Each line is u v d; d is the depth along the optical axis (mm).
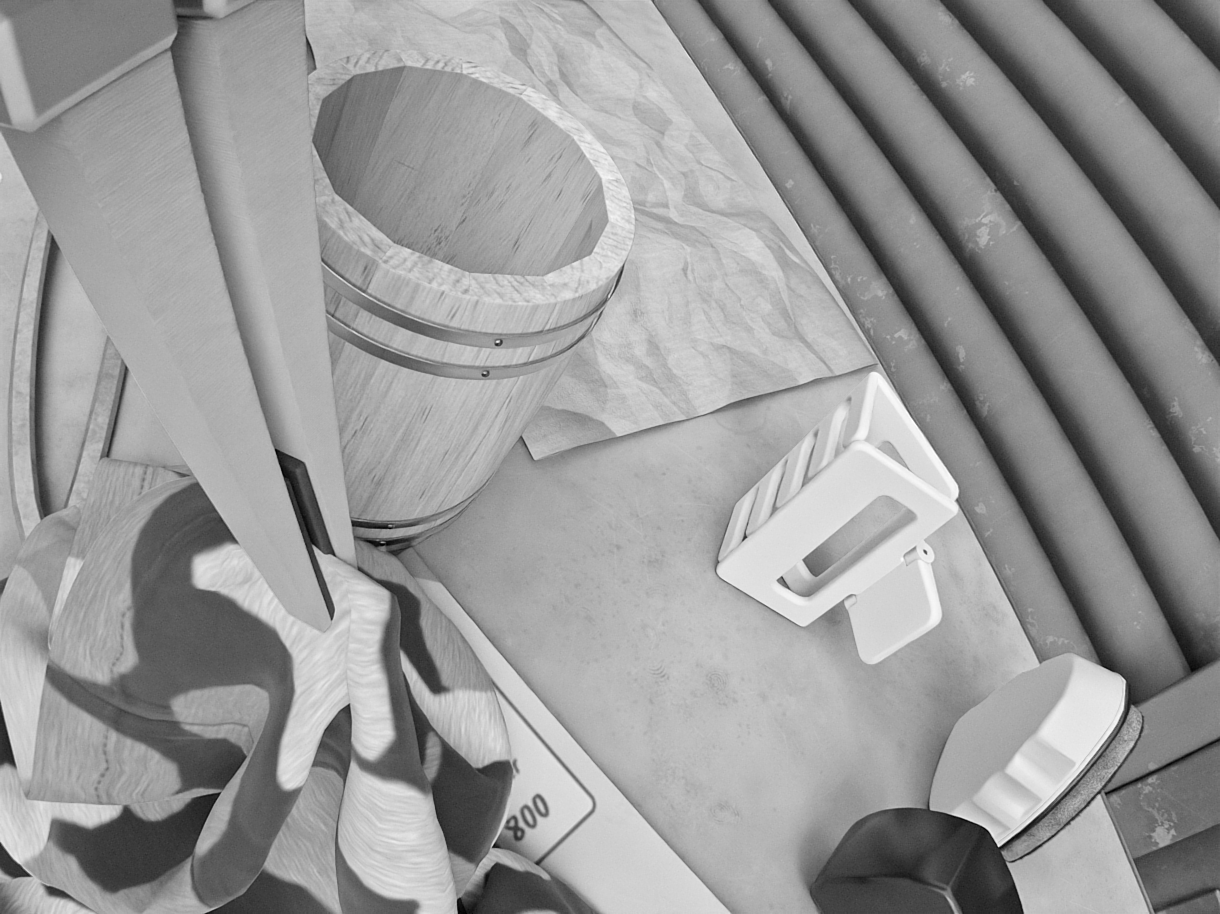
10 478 279
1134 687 693
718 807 343
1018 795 337
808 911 333
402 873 174
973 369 816
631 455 422
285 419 124
